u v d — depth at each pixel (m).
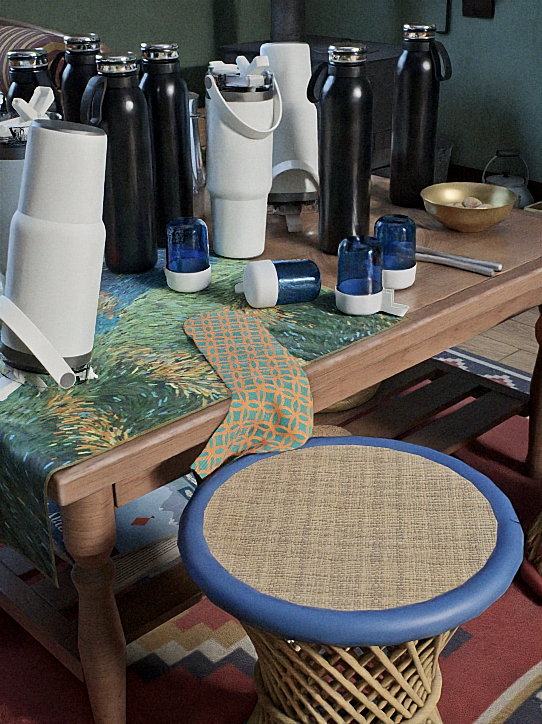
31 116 1.033
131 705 1.191
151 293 1.259
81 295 0.947
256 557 0.837
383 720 0.885
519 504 1.579
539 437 1.609
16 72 1.265
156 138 1.344
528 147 2.938
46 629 1.116
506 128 2.973
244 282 1.202
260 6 3.421
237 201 1.330
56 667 1.252
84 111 1.208
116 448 0.904
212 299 1.238
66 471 0.868
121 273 1.321
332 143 1.318
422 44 1.497
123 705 1.073
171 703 1.194
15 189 1.012
